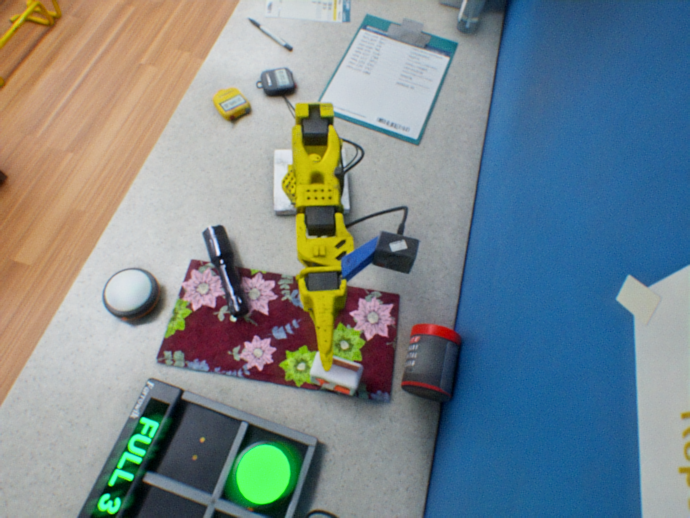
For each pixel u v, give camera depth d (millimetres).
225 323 698
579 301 353
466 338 645
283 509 587
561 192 448
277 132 876
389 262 457
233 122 880
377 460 631
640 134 332
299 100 917
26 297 1611
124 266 733
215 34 2266
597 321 320
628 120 355
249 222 785
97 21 2250
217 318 701
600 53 447
